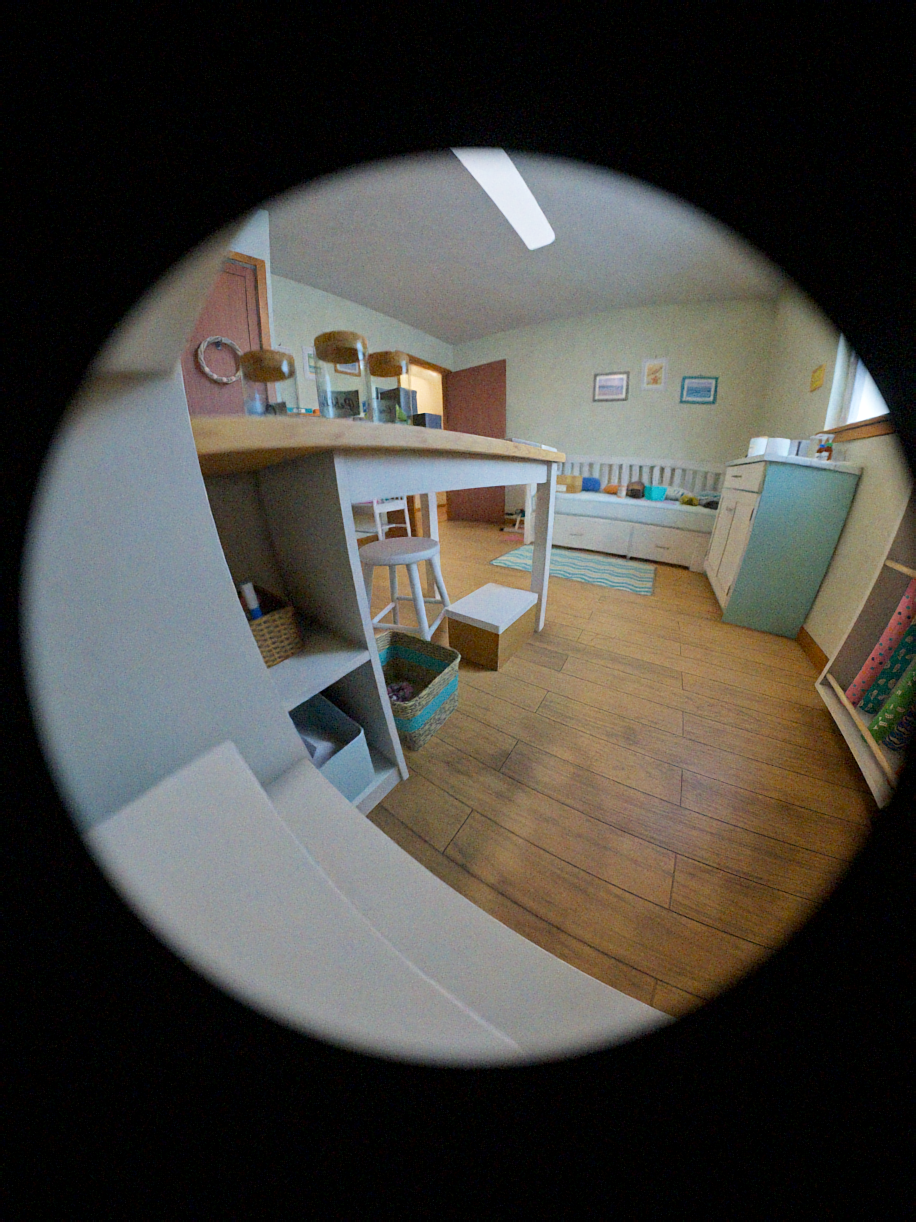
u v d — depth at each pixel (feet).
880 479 2.170
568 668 3.477
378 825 1.836
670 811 1.801
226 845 0.319
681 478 8.418
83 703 0.347
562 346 8.634
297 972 0.204
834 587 2.974
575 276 5.817
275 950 0.219
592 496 7.727
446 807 1.981
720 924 1.098
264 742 0.708
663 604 5.038
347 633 1.659
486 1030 0.172
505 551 8.435
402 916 0.471
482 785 2.147
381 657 3.093
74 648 0.330
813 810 1.524
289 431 0.867
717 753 2.185
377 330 7.765
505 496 12.387
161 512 0.421
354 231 4.063
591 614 4.749
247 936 0.225
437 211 3.788
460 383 10.761
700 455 7.811
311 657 1.515
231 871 0.289
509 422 10.921
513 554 8.091
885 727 1.431
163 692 0.478
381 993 0.199
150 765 0.459
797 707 2.493
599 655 3.692
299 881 0.295
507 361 9.872
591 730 2.597
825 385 3.241
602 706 2.869
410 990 0.204
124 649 0.405
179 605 0.485
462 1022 0.179
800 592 3.491
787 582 3.571
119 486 0.350
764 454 3.178
